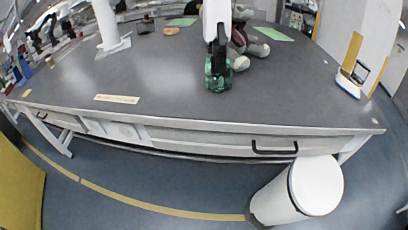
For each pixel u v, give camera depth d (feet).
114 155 3.739
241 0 8.752
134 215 2.626
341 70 1.341
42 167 2.978
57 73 1.797
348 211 1.927
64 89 1.366
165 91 1.207
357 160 2.991
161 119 1.026
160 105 1.093
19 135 3.470
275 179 2.011
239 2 8.904
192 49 1.799
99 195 2.843
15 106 1.938
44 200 2.162
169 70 1.441
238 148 1.308
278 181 1.795
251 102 1.099
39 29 3.518
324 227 1.923
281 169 3.372
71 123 1.504
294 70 1.482
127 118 1.075
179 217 2.683
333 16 1.794
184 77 1.342
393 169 1.853
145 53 1.794
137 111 1.054
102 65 1.680
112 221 2.416
